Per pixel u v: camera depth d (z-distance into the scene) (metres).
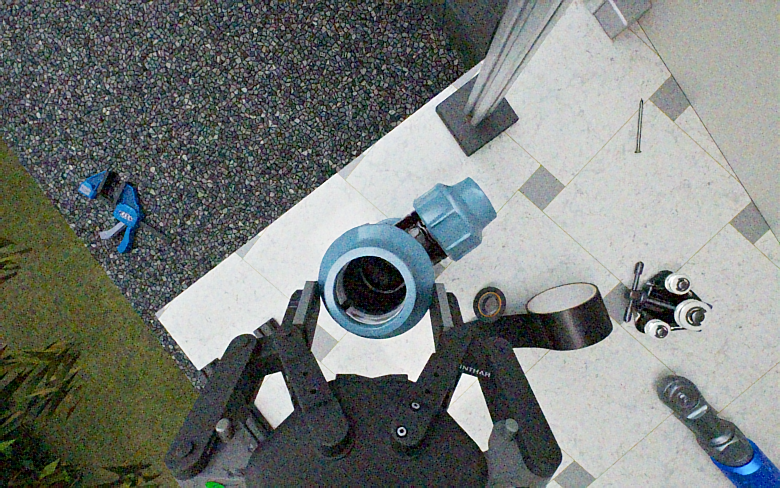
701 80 0.307
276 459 0.116
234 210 1.315
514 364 0.152
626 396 0.374
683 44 0.301
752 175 0.321
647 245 0.352
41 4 1.272
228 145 1.284
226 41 1.236
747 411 0.366
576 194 0.351
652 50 0.329
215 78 1.256
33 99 1.322
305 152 1.264
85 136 1.324
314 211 0.376
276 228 0.382
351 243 0.196
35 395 1.450
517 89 0.343
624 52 0.331
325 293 0.182
